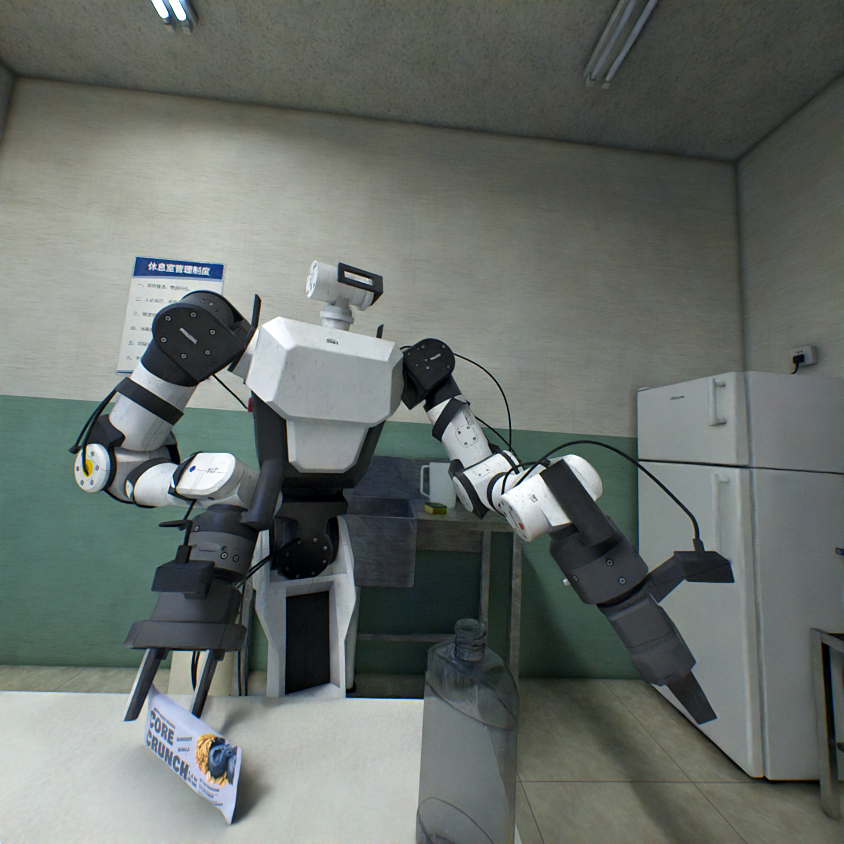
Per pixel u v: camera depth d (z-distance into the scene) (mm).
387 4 1478
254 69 1774
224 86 1871
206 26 1600
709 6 1418
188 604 413
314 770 366
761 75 1656
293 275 1869
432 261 1932
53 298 1770
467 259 1947
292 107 1965
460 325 1901
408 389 762
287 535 666
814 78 1654
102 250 1814
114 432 578
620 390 1922
